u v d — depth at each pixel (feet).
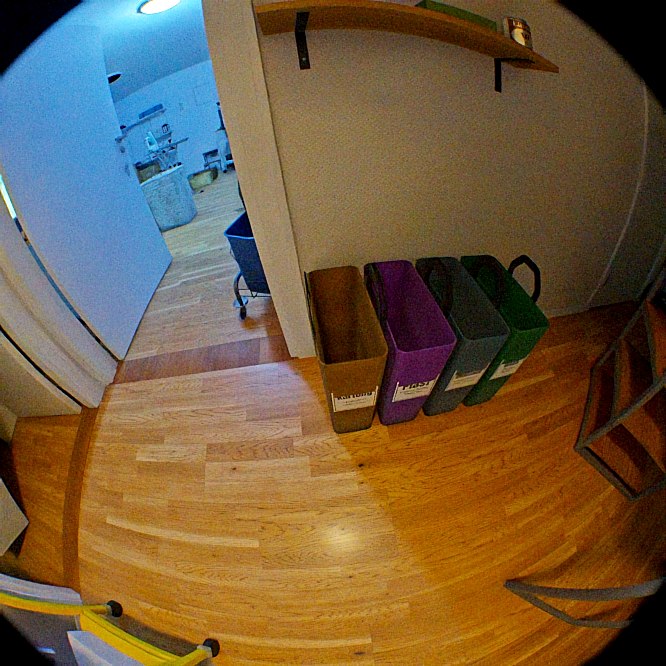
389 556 1.738
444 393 2.135
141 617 1.159
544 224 1.949
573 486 1.646
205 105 10.296
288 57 0.910
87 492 2.136
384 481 2.215
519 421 2.330
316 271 2.202
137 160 11.845
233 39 0.710
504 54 0.579
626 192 1.259
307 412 2.781
